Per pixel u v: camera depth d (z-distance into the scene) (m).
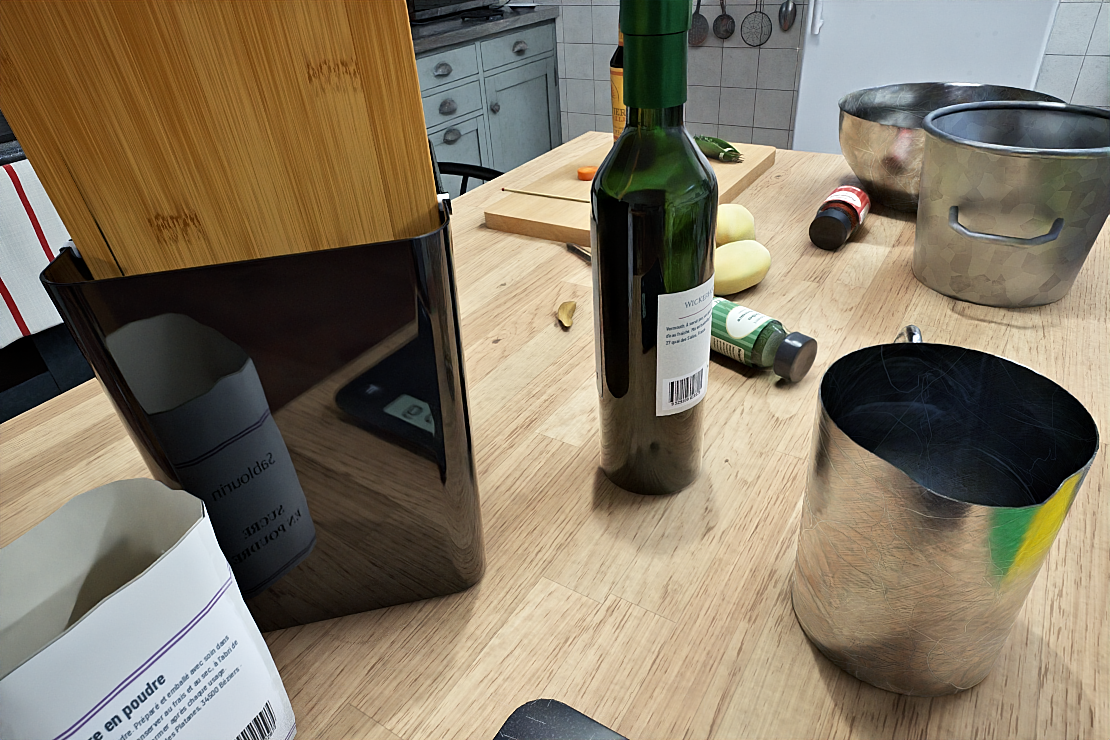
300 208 0.324
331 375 0.322
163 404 0.313
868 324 0.652
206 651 0.286
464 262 0.829
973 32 1.836
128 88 0.278
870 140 0.818
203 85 0.283
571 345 0.654
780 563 0.424
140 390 0.307
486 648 0.387
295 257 0.289
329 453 0.345
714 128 3.009
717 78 2.901
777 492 0.475
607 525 0.459
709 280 0.407
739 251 0.701
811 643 0.377
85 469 0.544
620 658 0.377
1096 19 2.200
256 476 0.344
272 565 0.377
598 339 0.439
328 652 0.392
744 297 0.712
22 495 0.522
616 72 0.940
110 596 0.245
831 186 0.967
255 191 0.314
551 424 0.554
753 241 0.715
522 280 0.778
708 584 0.414
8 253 1.501
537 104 3.202
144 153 0.295
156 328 0.294
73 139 0.286
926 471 0.396
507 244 0.867
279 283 0.294
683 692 0.358
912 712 0.342
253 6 0.270
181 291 0.287
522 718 0.333
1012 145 0.718
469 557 0.408
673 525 0.455
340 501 0.363
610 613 0.401
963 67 1.883
